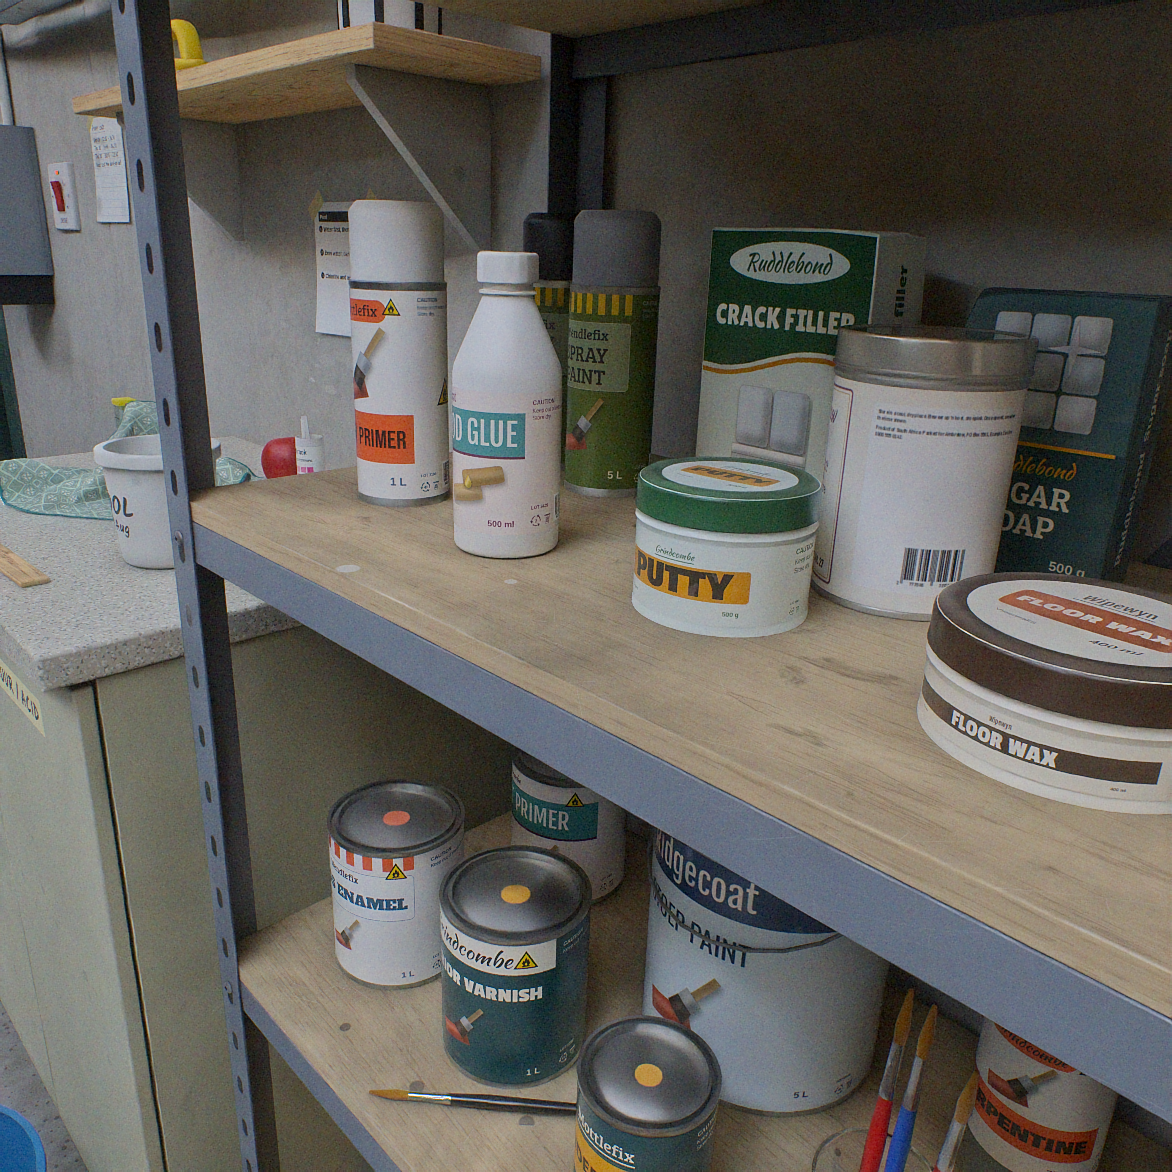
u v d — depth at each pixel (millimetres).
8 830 1051
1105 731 317
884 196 683
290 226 1279
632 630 466
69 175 1800
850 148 694
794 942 627
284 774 884
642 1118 555
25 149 1909
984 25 612
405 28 778
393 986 779
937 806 324
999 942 285
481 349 531
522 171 941
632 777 390
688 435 858
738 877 624
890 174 676
